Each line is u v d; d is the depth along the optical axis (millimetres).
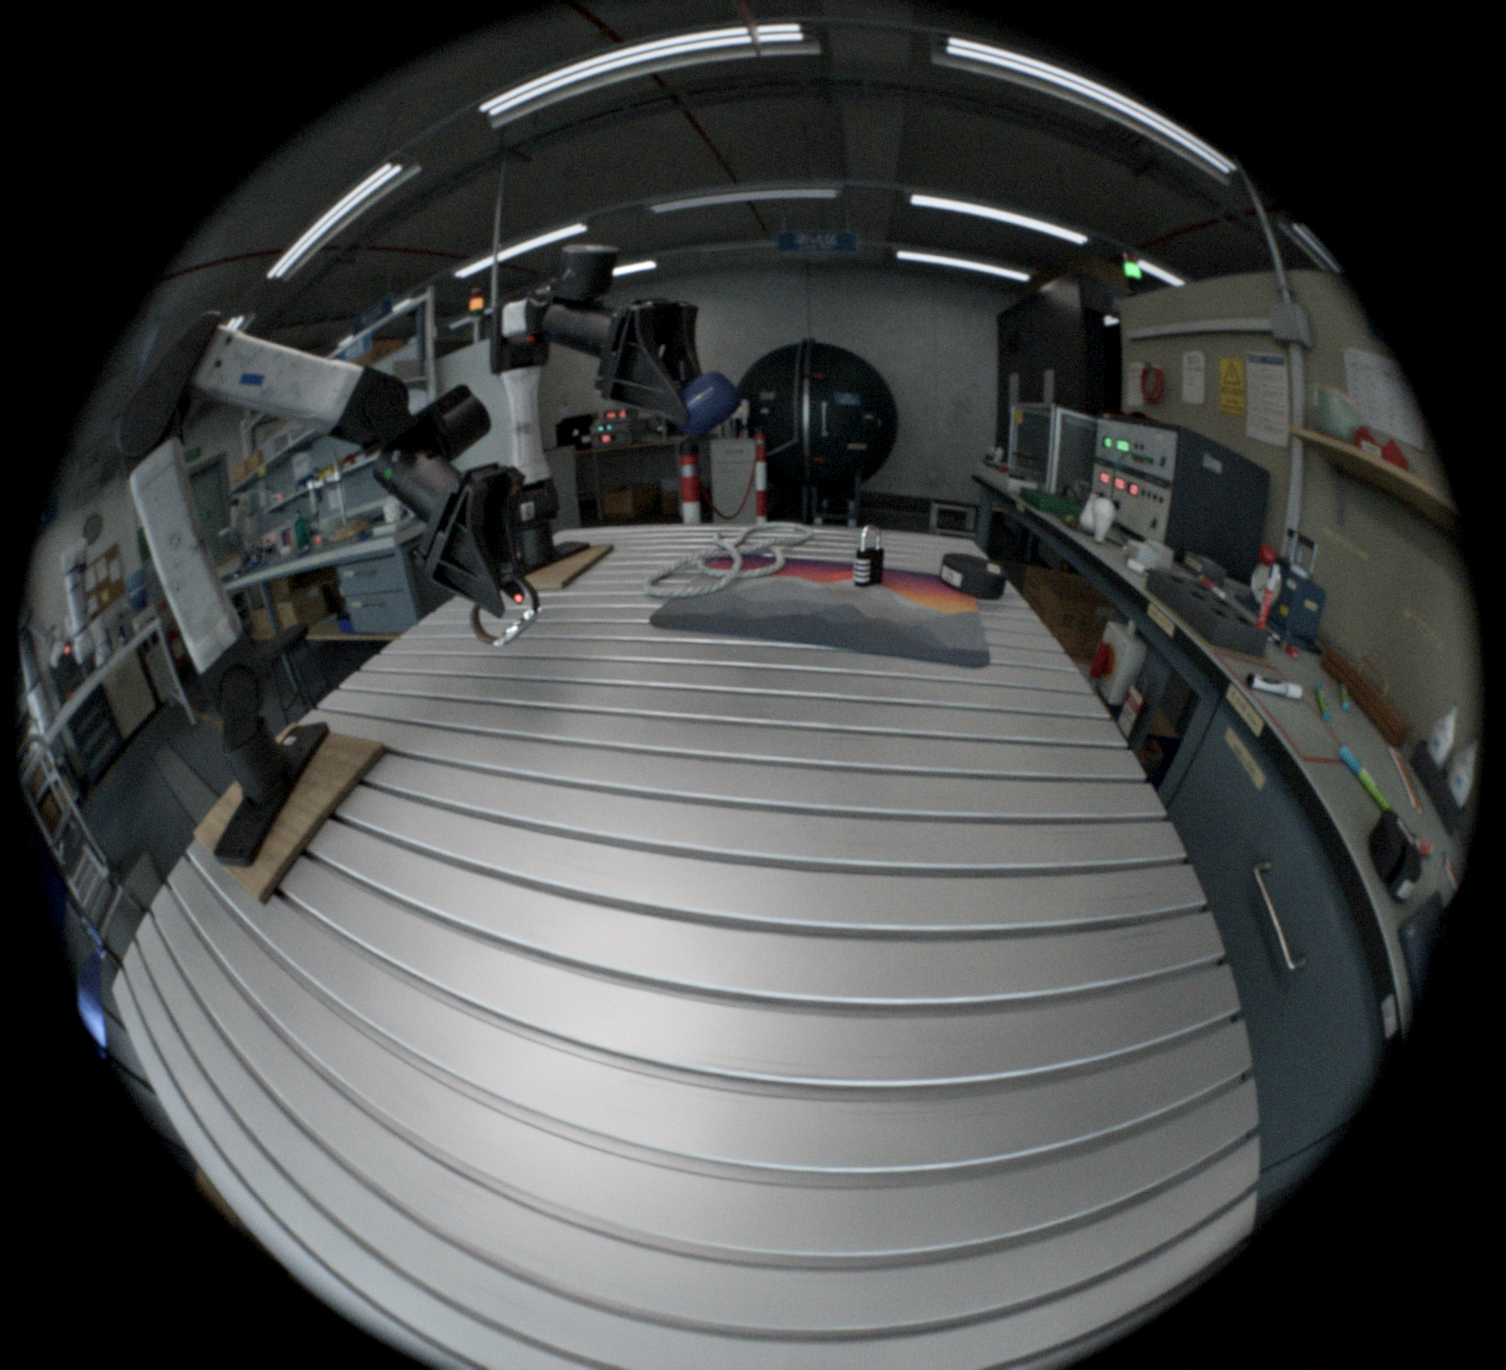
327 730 379
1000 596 646
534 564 756
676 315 358
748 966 231
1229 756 409
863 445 3546
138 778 1203
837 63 482
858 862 288
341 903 235
